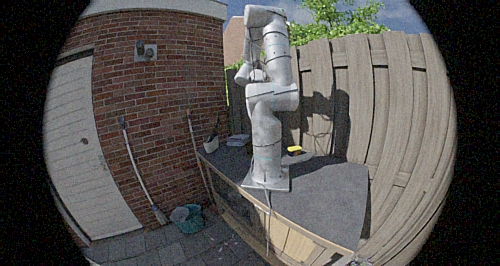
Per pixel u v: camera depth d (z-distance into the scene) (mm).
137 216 848
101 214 577
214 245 930
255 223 608
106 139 653
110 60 546
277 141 470
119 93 692
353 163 562
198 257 765
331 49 549
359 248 515
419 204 206
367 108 472
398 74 287
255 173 532
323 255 278
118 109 711
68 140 362
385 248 317
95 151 616
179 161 1195
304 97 790
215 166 712
